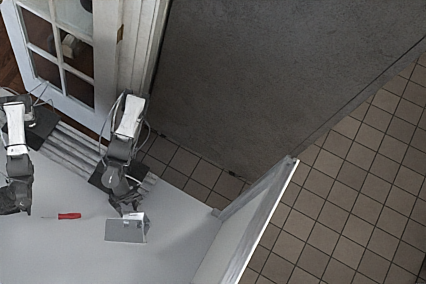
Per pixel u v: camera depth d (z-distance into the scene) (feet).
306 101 5.415
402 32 3.942
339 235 8.183
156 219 5.604
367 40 4.211
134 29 5.382
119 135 4.318
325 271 7.964
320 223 8.264
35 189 5.760
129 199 4.346
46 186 5.772
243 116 6.443
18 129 4.312
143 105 4.602
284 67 5.131
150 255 5.450
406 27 3.881
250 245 3.358
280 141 6.459
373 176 8.568
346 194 8.451
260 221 3.434
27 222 5.611
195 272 5.374
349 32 4.246
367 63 4.435
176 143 8.854
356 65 4.532
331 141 8.829
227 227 5.026
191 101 6.886
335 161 8.683
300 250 8.097
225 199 8.445
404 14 3.791
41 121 5.889
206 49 5.632
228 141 7.300
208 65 5.886
